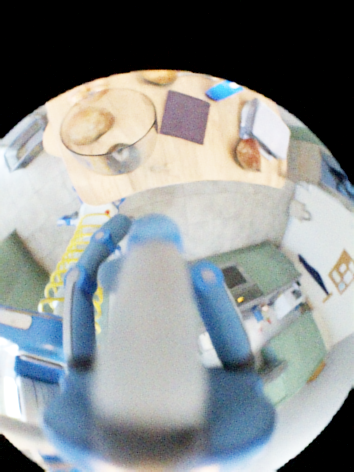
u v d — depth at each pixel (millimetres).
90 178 168
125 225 83
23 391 59
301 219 904
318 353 494
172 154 164
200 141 129
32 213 629
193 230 1294
